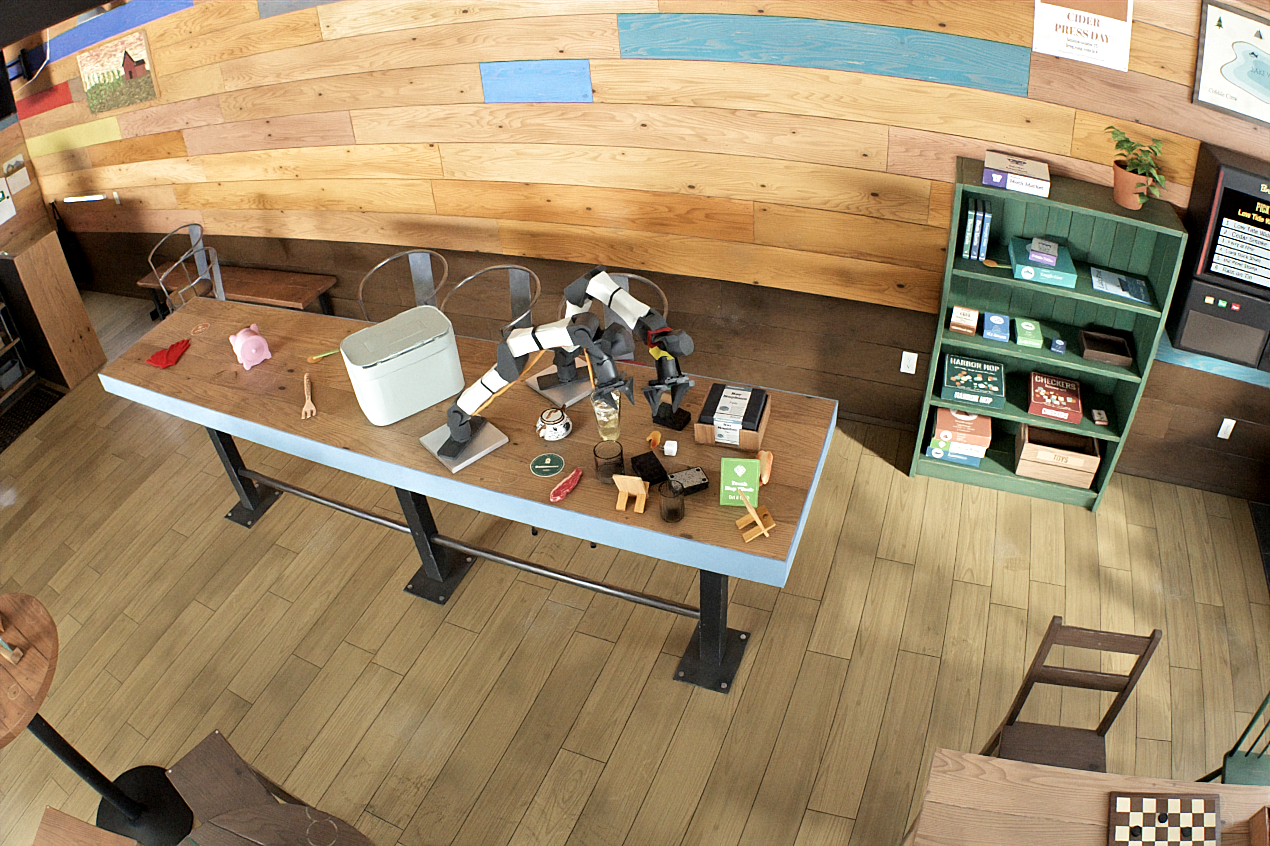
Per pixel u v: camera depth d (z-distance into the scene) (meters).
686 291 3.838
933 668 2.679
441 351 2.425
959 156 2.857
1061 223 2.804
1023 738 1.932
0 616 1.799
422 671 2.885
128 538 3.571
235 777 1.736
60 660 2.884
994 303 3.168
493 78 3.494
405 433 2.400
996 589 2.931
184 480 3.938
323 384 2.670
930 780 1.617
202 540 3.540
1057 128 2.584
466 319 4.561
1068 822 1.434
